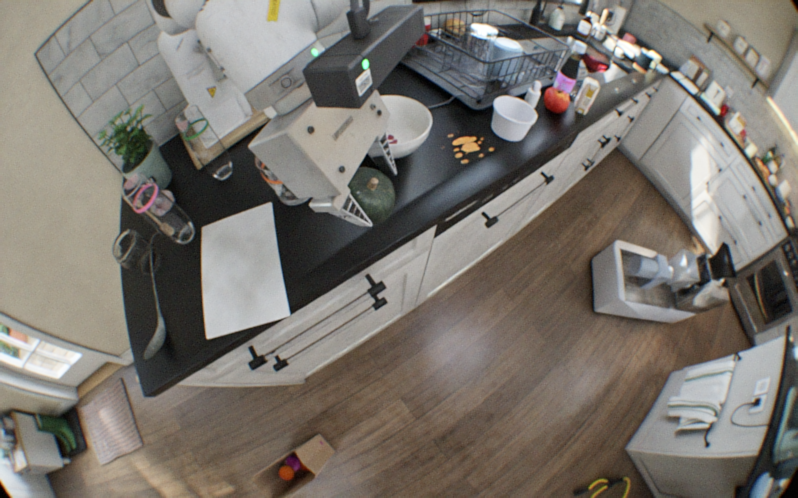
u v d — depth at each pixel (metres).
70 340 0.630
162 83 0.446
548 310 1.264
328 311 0.547
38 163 0.266
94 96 0.320
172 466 0.810
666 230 1.495
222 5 0.114
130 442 0.809
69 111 0.281
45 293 0.439
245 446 0.941
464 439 0.992
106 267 0.649
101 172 0.462
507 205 0.808
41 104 0.197
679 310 0.964
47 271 0.423
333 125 0.208
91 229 0.526
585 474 0.829
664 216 1.557
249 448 0.939
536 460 0.911
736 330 1.027
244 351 0.465
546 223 1.508
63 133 0.300
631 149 1.712
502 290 1.321
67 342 0.608
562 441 0.942
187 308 0.361
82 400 0.842
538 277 1.350
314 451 0.831
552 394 1.063
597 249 1.424
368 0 0.131
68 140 0.324
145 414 0.928
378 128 0.257
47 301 0.457
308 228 0.430
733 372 0.503
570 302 1.278
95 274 0.621
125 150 0.371
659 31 1.140
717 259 0.746
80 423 0.743
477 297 1.307
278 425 1.009
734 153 0.832
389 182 0.317
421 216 0.440
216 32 0.125
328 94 0.128
